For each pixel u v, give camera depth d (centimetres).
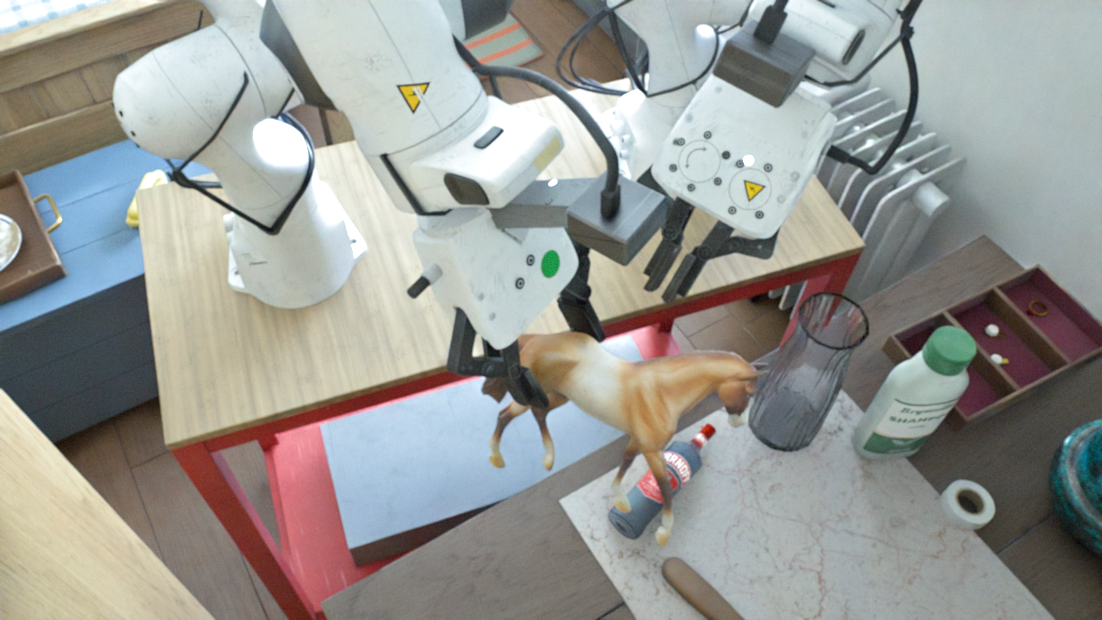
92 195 191.0
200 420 108.0
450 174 53.1
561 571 91.3
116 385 199.6
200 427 107.5
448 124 53.7
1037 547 93.3
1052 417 102.5
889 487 96.8
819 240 125.9
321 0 49.0
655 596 89.6
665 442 64.2
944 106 190.8
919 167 181.0
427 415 183.8
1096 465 86.6
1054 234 180.3
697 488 96.5
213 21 200.3
